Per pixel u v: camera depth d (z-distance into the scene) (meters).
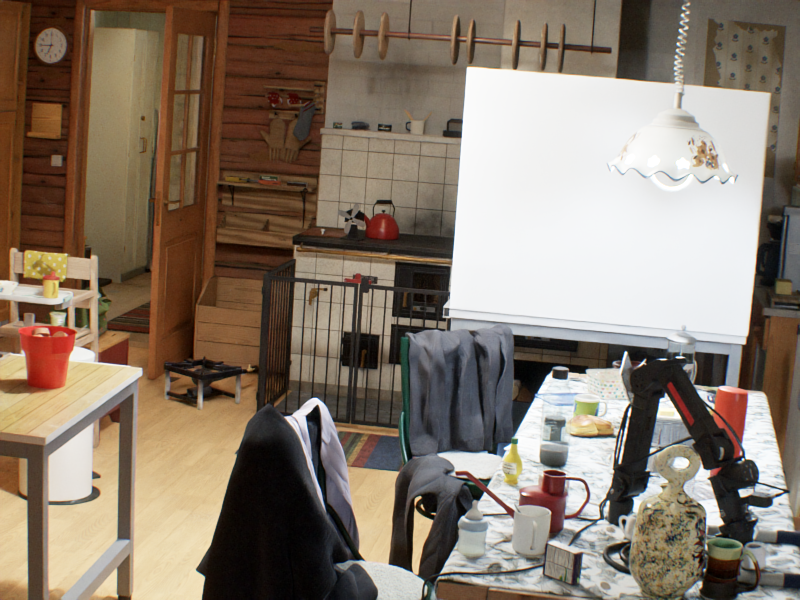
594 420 4.277
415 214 8.259
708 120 5.276
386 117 8.354
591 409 4.387
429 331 5.031
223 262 8.643
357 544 3.908
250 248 8.595
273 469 3.403
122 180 11.077
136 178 11.305
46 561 3.754
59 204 8.759
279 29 8.381
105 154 11.069
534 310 5.483
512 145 5.408
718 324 5.376
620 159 4.277
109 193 11.109
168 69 7.641
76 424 3.952
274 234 8.386
